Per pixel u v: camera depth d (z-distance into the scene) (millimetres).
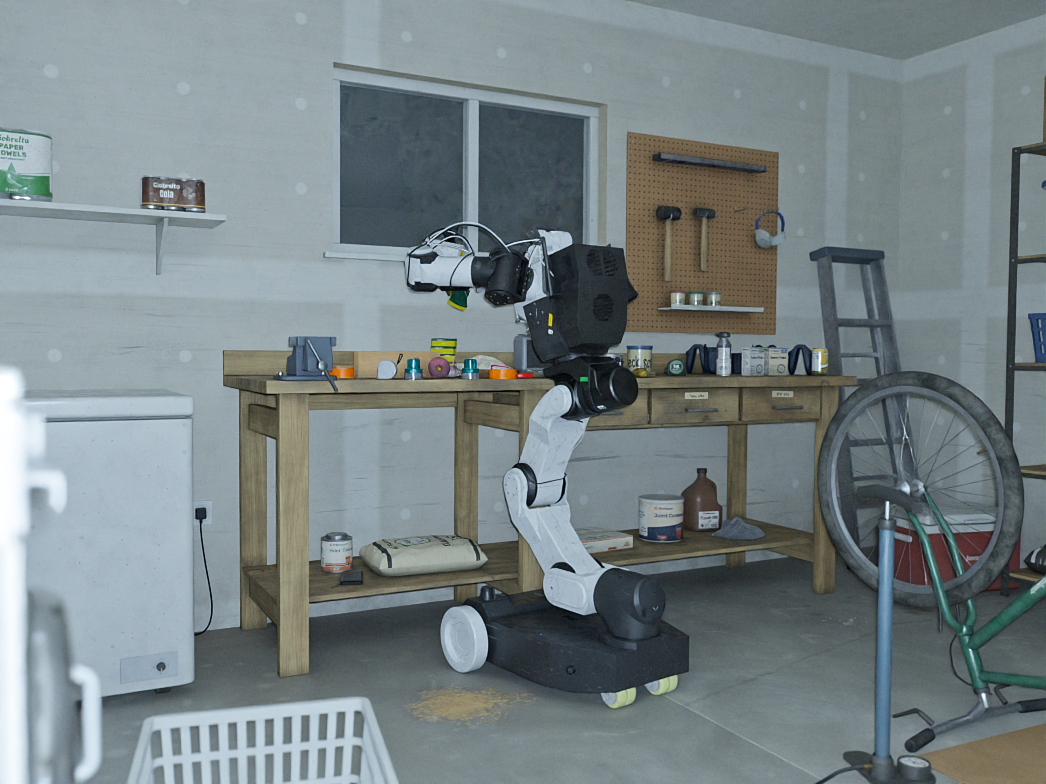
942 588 2557
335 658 3060
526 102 3943
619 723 2539
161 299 3245
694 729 2502
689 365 4177
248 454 3339
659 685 2728
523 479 2980
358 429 3592
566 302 2789
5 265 3022
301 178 3455
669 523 3829
